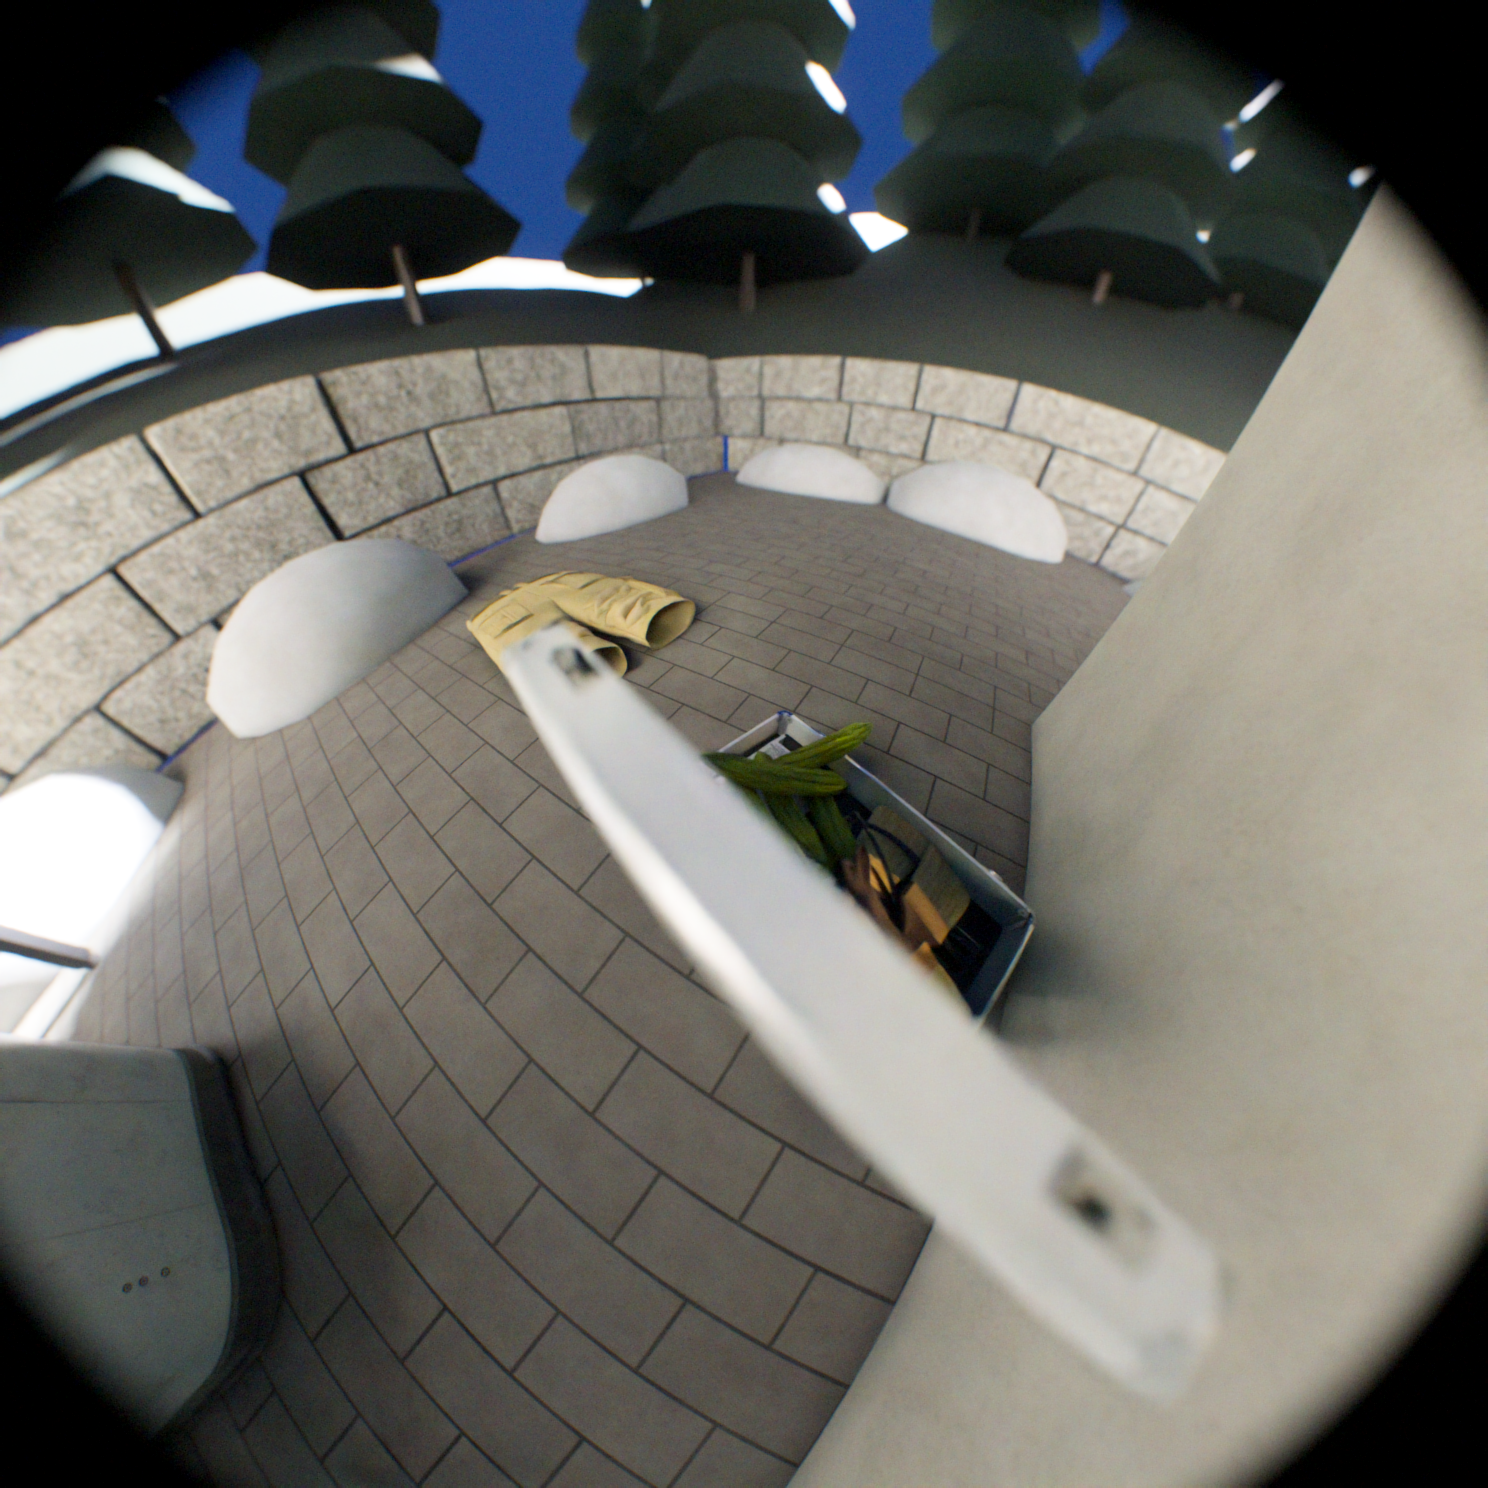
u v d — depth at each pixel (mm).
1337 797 93
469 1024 350
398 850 491
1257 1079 84
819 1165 275
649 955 418
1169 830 236
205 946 340
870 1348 153
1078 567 1551
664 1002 384
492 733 653
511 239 1400
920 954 316
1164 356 1224
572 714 166
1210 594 237
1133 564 1494
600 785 140
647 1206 249
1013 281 1864
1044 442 1379
